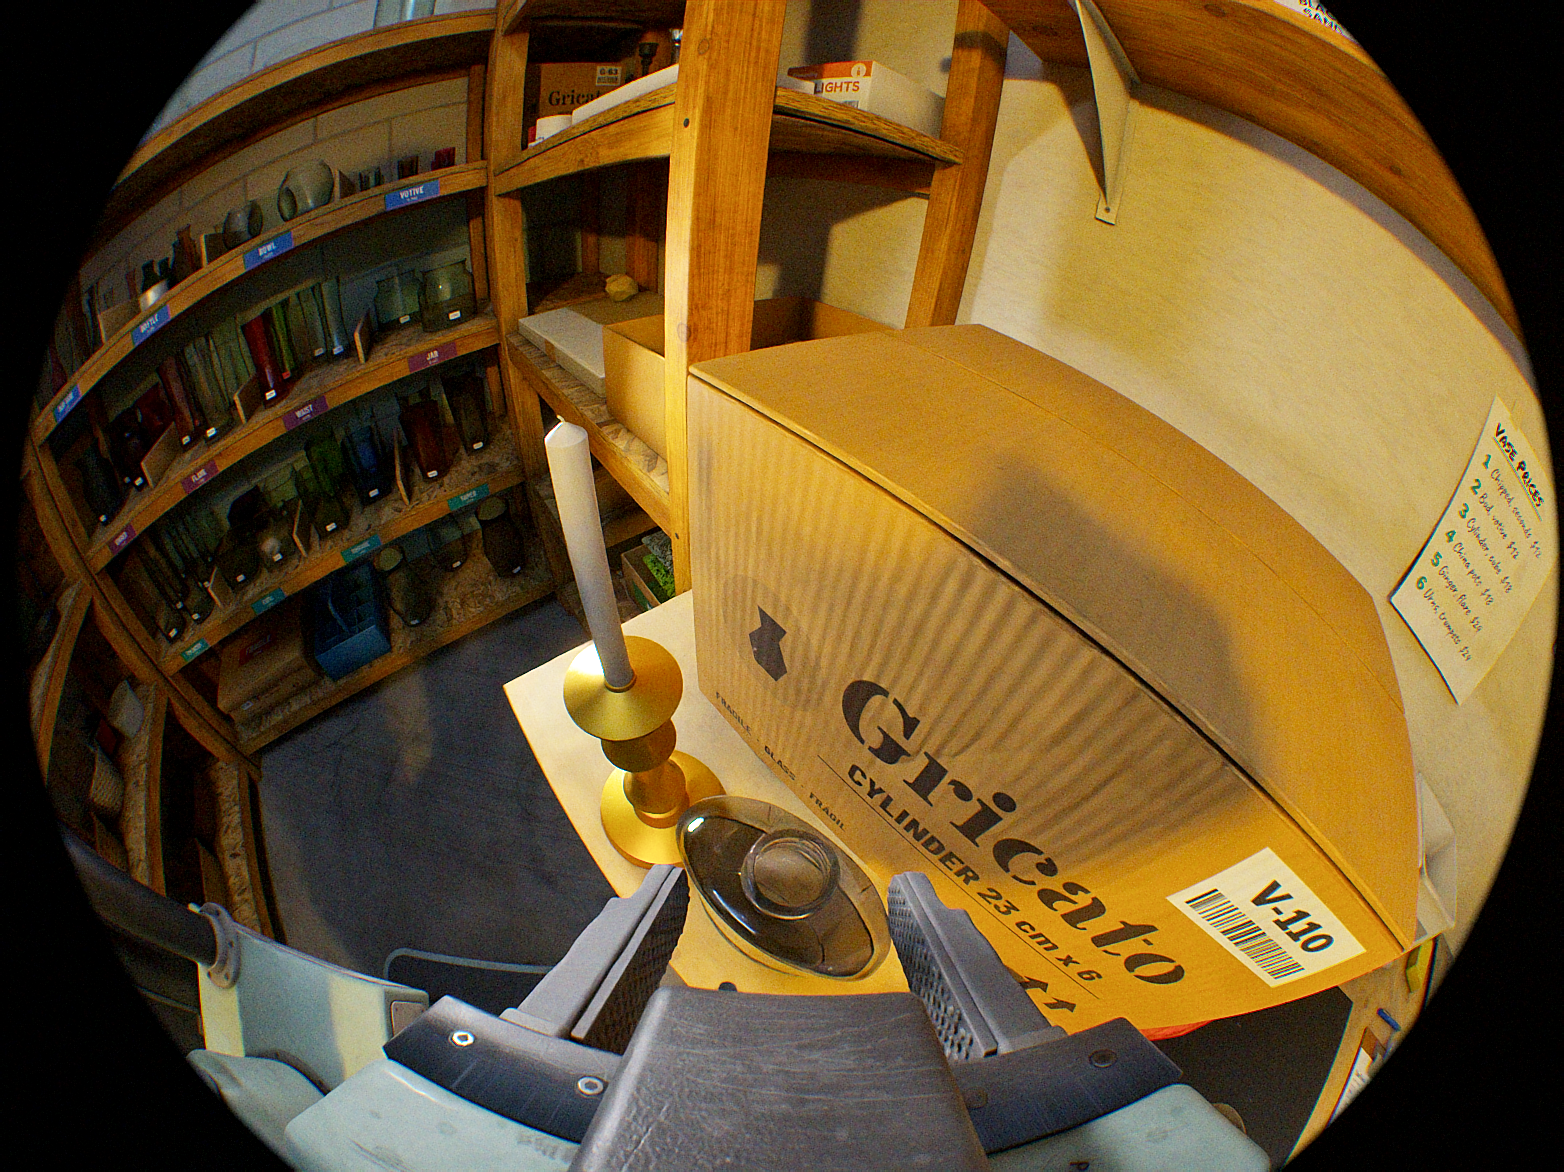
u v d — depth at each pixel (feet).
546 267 3.882
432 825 3.012
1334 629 0.396
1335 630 0.395
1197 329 1.089
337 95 1.163
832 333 2.257
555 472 0.372
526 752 3.731
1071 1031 0.572
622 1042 0.216
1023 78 1.004
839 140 1.278
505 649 4.475
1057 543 0.431
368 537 2.960
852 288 2.174
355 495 3.219
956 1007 0.218
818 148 1.592
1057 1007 0.581
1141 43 0.468
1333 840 0.177
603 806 0.915
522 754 3.709
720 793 0.978
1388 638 0.716
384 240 2.528
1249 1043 0.359
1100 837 0.411
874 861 0.873
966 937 0.302
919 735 0.596
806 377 0.646
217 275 0.976
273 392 1.861
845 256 2.105
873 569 0.540
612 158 1.037
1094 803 0.406
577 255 4.019
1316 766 0.238
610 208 3.528
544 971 1.899
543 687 1.148
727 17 0.556
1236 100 0.435
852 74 0.993
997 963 0.256
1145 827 0.358
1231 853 0.273
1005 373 0.810
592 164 1.129
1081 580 0.395
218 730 2.115
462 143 2.425
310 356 2.581
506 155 1.970
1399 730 0.246
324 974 0.488
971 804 0.568
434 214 2.727
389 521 3.048
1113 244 1.179
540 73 1.816
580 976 0.230
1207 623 0.371
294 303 2.173
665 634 1.325
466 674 4.174
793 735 0.888
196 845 1.272
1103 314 1.349
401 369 2.519
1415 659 0.595
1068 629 0.377
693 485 0.778
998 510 0.458
